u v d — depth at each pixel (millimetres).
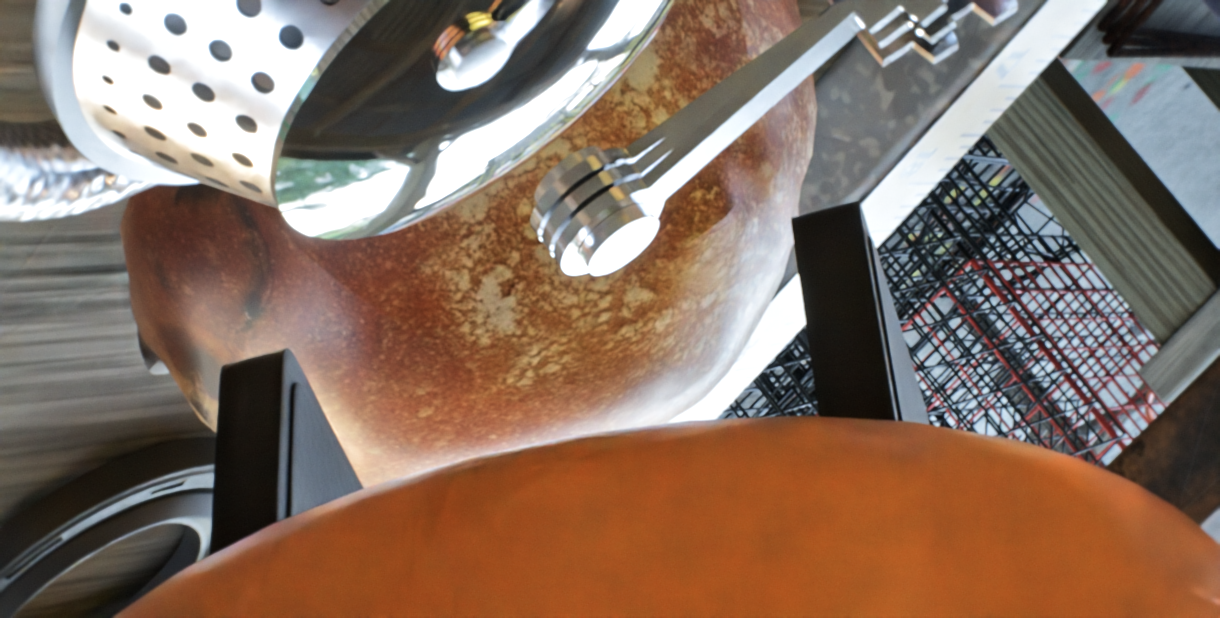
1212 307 2586
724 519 131
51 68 231
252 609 135
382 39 222
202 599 138
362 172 234
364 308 368
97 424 451
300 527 140
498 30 227
